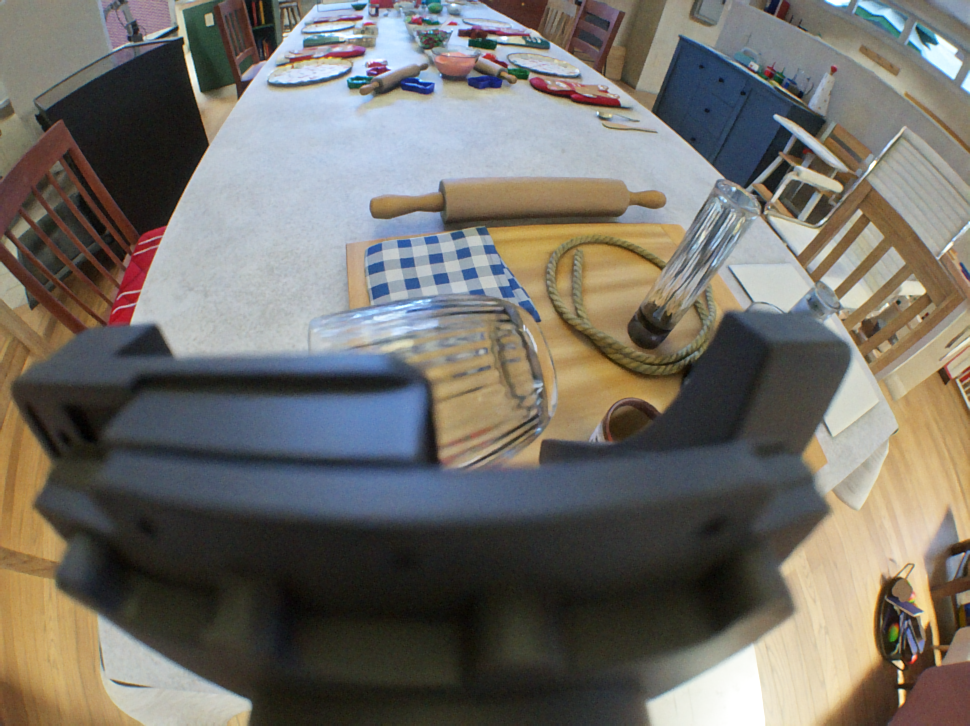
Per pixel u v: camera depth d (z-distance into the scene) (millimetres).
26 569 250
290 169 484
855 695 630
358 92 668
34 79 844
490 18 1396
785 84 1642
